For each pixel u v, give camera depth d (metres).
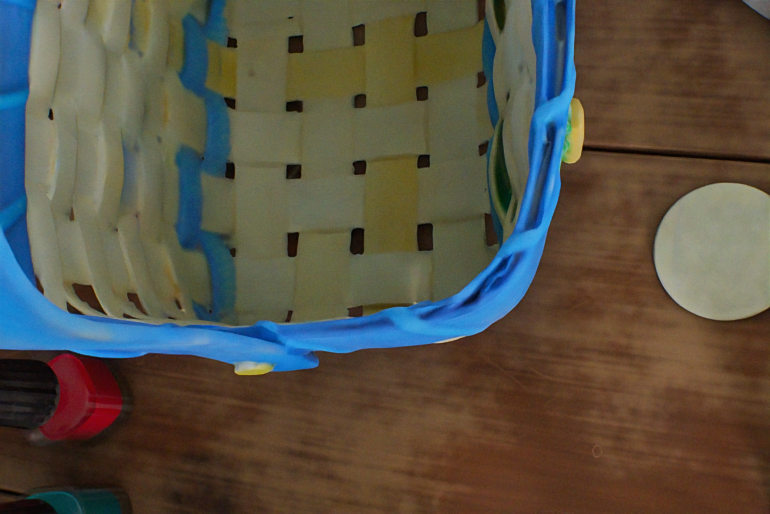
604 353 0.326
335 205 0.358
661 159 0.331
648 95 0.335
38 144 0.282
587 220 0.335
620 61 0.340
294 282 0.353
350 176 0.360
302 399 0.355
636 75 0.338
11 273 0.128
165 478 0.366
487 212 0.337
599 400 0.324
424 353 0.344
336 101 0.368
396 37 0.364
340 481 0.346
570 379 0.328
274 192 0.362
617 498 0.317
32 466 0.384
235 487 0.357
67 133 0.291
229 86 0.369
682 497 0.312
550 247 0.337
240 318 0.354
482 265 0.338
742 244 0.314
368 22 0.369
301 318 0.348
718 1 0.334
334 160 0.362
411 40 0.361
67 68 0.296
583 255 0.333
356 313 0.354
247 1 0.380
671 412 0.317
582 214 0.336
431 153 0.352
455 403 0.338
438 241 0.346
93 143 0.304
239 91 0.369
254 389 0.361
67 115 0.294
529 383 0.332
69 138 0.292
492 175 0.307
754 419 0.309
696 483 0.311
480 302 0.218
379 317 0.223
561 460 0.325
